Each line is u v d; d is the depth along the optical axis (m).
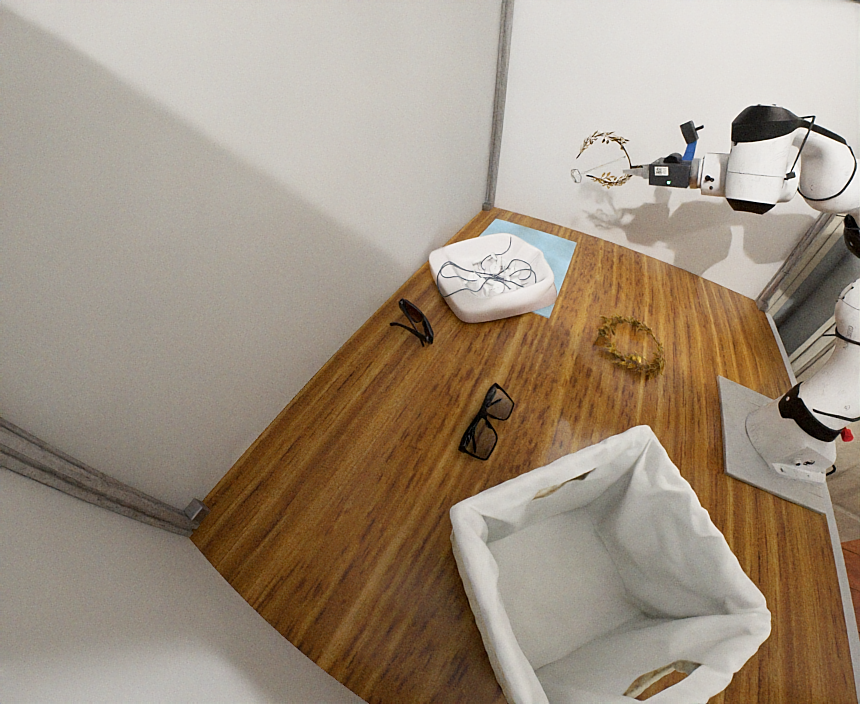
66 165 0.167
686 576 0.250
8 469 0.165
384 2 0.367
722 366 0.632
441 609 0.356
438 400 0.592
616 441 0.309
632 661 0.223
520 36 0.712
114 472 0.288
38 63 0.121
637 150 0.776
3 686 0.062
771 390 0.574
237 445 0.488
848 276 0.579
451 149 0.767
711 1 0.430
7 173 0.133
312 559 0.397
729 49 0.475
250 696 0.174
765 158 0.322
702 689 0.146
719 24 0.453
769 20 0.391
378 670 0.299
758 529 0.376
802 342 0.725
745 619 0.177
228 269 0.369
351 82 0.404
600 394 0.593
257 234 0.389
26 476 0.180
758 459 0.452
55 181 0.165
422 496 0.470
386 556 0.406
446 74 0.599
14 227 0.149
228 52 0.240
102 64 0.156
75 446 0.239
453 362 0.654
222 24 0.218
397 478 0.490
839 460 0.693
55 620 0.108
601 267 0.904
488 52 0.708
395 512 0.452
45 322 0.191
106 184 0.203
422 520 0.444
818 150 0.311
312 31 0.305
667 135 0.699
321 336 0.607
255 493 0.460
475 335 0.705
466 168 0.894
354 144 0.474
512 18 0.679
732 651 0.161
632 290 0.829
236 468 0.487
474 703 0.271
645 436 0.312
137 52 0.173
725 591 0.202
